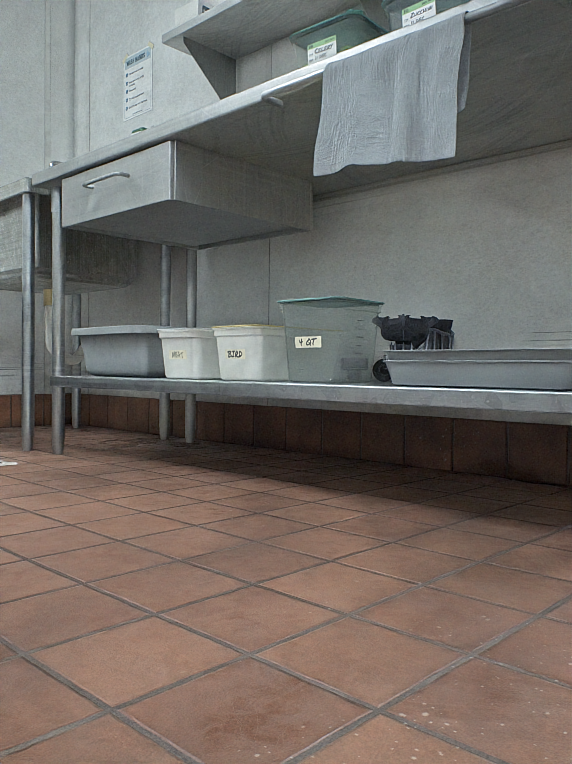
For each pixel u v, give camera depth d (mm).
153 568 982
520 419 1815
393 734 543
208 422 2683
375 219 2132
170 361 1846
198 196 1794
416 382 1336
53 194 2204
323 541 1146
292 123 1613
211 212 1926
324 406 2282
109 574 952
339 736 539
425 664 672
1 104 3117
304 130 1659
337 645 716
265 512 1371
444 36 1106
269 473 1879
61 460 2090
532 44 1209
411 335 1602
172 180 1736
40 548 1083
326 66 1281
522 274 1808
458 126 1620
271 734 541
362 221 2167
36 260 2396
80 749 517
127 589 889
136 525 1247
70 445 2486
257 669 657
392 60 1183
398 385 1374
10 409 3177
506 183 1836
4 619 779
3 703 586
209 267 2681
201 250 2714
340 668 661
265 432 2465
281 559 1036
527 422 1802
